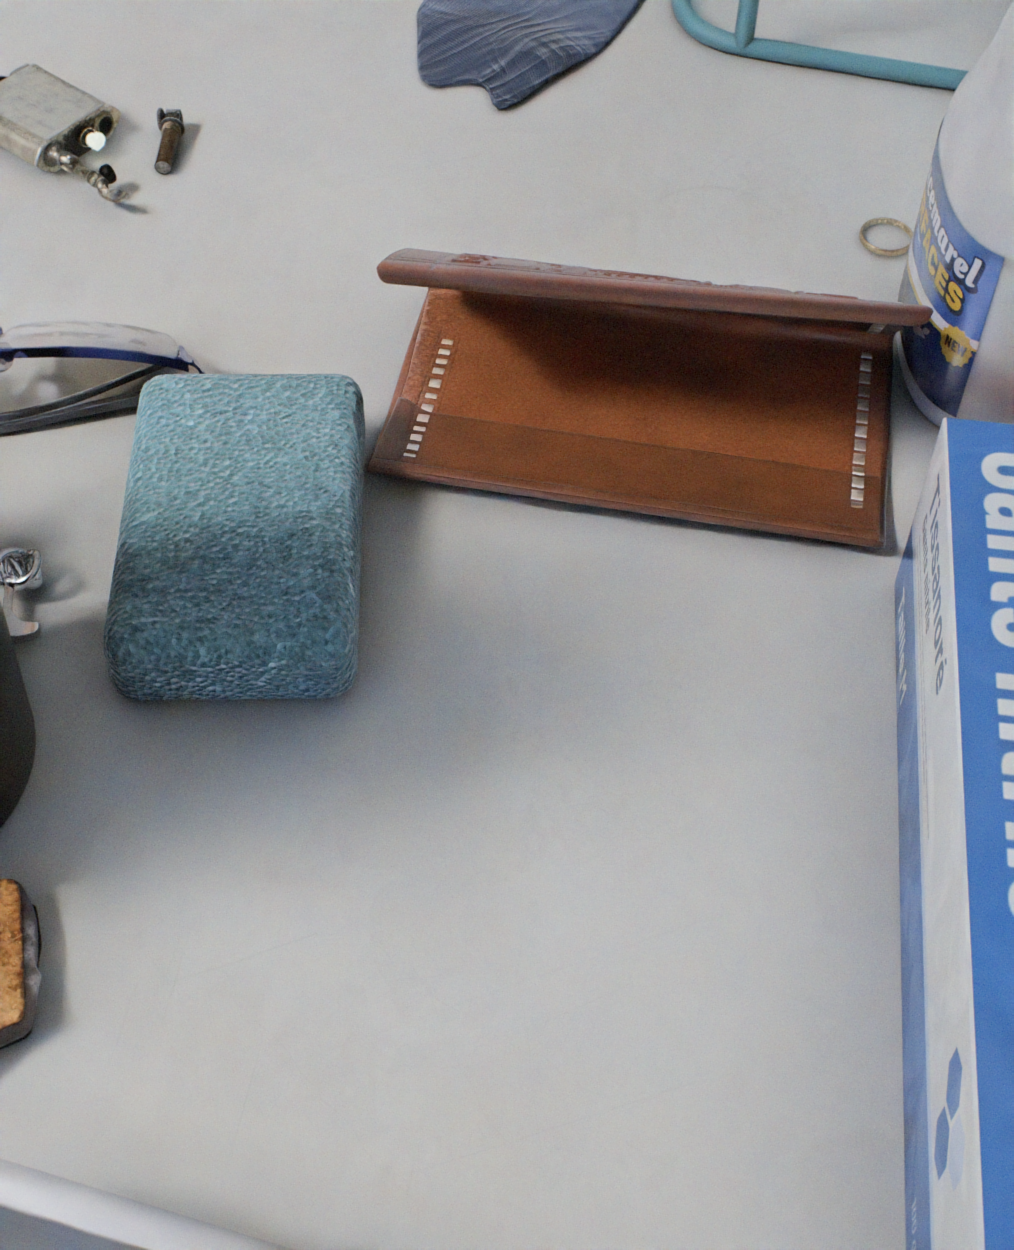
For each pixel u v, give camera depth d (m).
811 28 0.696
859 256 0.605
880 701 0.483
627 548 0.517
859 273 0.600
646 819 0.456
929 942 0.397
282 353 0.568
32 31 0.684
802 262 0.603
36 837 0.449
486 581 0.508
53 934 0.432
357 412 0.516
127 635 0.457
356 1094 0.407
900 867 0.446
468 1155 0.398
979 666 0.404
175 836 0.450
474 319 0.575
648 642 0.494
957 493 0.440
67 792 0.458
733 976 0.428
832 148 0.645
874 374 0.562
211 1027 0.417
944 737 0.407
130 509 0.487
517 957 0.430
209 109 0.653
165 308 0.581
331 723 0.474
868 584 0.510
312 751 0.468
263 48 0.679
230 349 0.569
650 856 0.449
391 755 0.468
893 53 0.686
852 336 0.569
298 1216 0.388
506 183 0.628
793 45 0.674
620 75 0.672
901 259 0.605
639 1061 0.413
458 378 0.557
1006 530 0.432
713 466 0.532
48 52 0.675
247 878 0.443
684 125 0.652
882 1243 0.387
